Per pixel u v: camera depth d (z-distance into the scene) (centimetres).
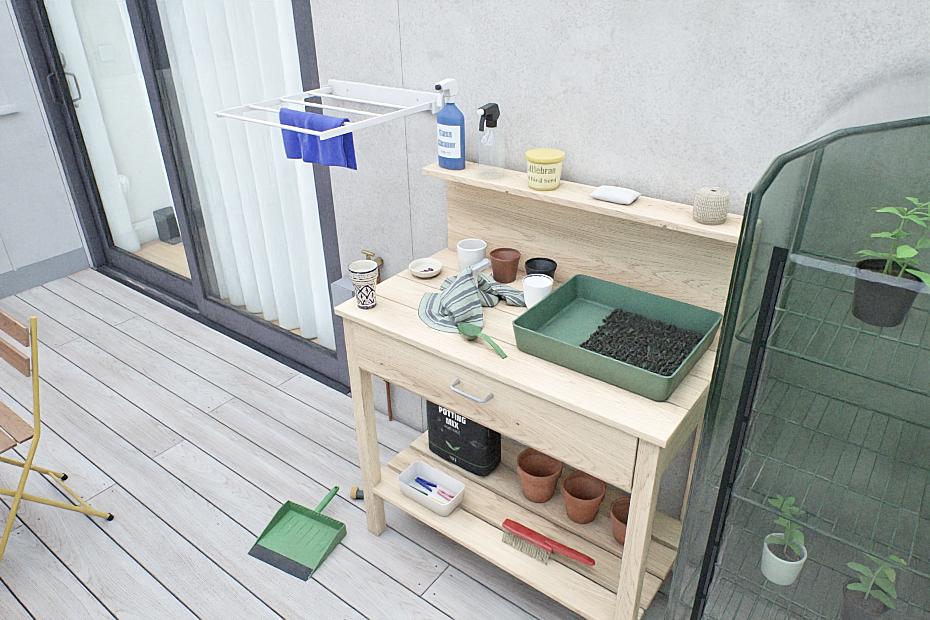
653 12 150.8
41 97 367.4
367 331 179.2
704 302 168.2
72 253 405.6
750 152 149.9
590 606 172.3
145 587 206.4
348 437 267.2
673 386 142.4
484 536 193.3
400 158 216.5
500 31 176.4
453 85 182.1
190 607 199.8
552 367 155.1
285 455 258.6
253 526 227.2
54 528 228.3
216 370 311.7
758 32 139.5
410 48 196.8
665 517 198.2
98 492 243.0
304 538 221.6
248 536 223.4
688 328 166.5
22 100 362.5
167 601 201.8
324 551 216.6
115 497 240.7
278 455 258.7
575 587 177.5
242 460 256.6
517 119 183.9
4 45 349.0
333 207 250.4
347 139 179.4
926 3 121.2
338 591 203.6
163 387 301.9
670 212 158.2
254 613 197.5
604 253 180.5
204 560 215.0
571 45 165.8
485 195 197.7
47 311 366.7
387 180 224.2
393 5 194.1
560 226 185.7
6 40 349.1
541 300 168.3
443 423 214.3
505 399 156.5
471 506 203.7
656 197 167.9
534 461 209.1
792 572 150.0
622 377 144.9
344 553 216.2
